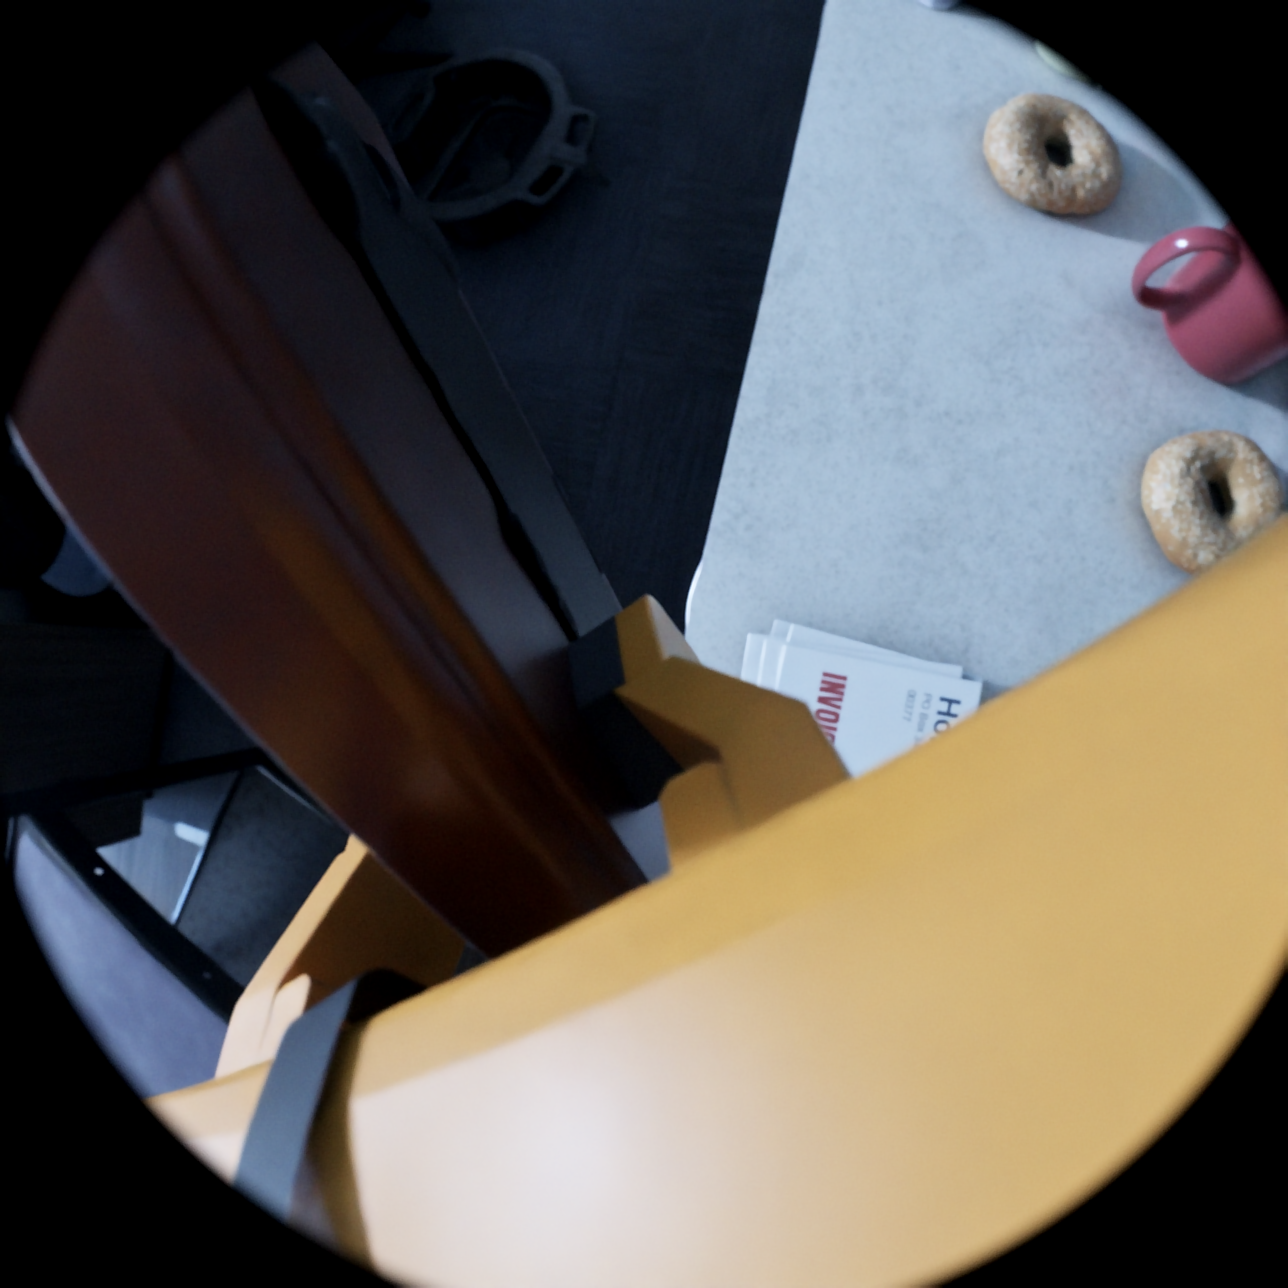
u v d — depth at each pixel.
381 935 0.067
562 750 0.052
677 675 0.059
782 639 0.333
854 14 0.341
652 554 1.258
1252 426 0.311
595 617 0.115
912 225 0.335
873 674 0.315
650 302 1.270
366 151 0.089
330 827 1.118
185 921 1.153
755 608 0.341
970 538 0.329
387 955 0.067
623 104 1.287
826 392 0.339
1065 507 0.324
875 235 0.338
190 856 1.366
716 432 1.249
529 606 0.066
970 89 0.332
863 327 0.338
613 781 0.067
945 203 0.334
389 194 0.092
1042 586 0.324
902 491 0.334
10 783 0.914
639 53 1.287
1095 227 0.323
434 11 1.354
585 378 1.281
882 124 0.338
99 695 1.113
